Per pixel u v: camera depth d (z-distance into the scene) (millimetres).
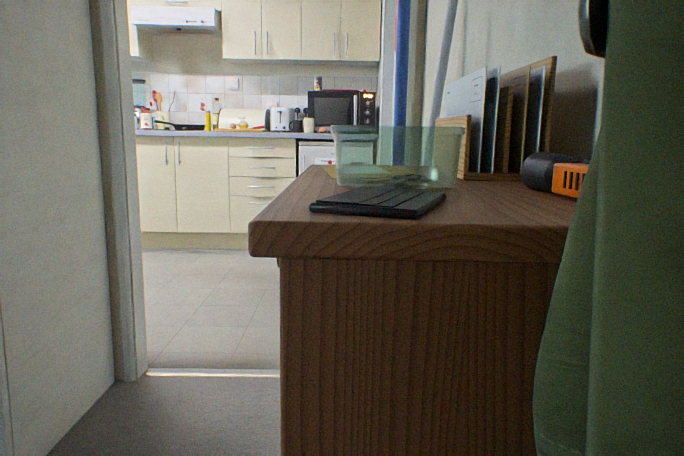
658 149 75
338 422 330
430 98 1616
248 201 3997
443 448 332
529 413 328
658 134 75
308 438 332
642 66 76
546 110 561
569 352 190
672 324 76
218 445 1588
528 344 320
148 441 1606
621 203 81
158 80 4409
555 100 651
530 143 569
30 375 1452
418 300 315
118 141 1819
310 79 4399
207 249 4130
